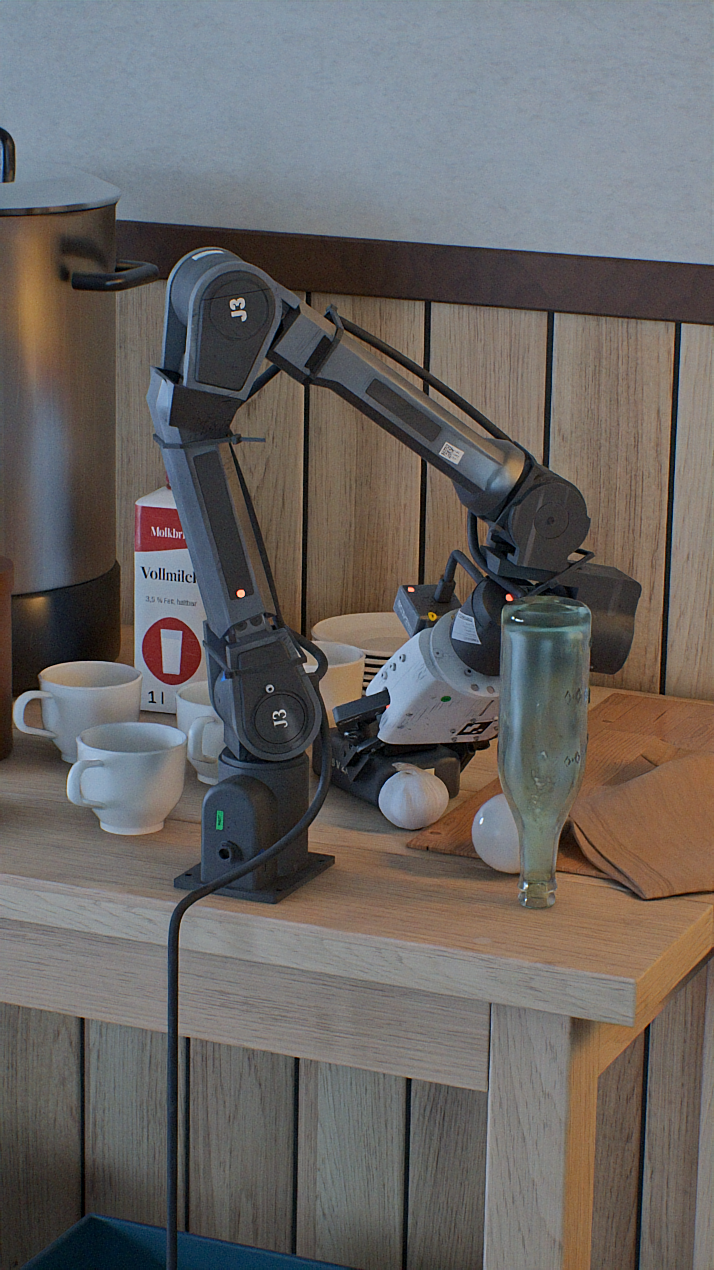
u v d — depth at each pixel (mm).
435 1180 2931
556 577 2222
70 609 2677
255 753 2189
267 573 2248
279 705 2183
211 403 2124
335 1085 2951
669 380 2666
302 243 2765
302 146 2752
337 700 2549
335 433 2801
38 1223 3123
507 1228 2195
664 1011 2799
